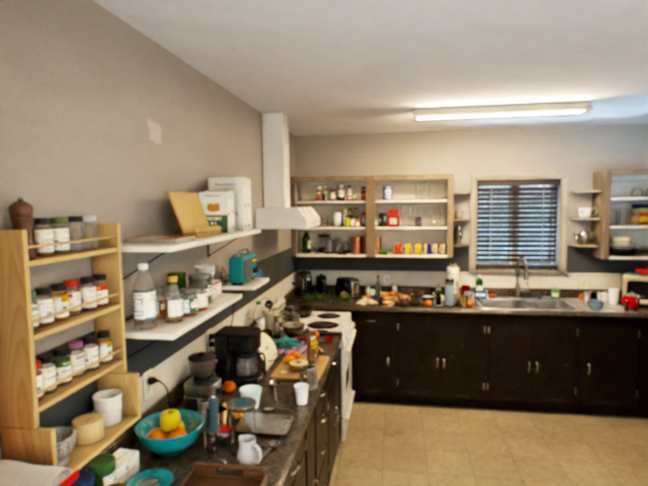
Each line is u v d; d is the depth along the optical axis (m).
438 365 4.182
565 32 1.956
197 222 2.111
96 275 1.519
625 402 3.954
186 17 1.753
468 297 4.128
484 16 1.778
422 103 3.320
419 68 2.455
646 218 4.184
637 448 3.507
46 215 1.387
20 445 1.216
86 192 1.566
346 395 3.644
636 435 3.701
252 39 1.995
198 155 2.454
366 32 1.929
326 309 4.277
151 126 1.982
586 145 4.392
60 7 1.443
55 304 1.340
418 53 2.208
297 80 2.664
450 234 4.380
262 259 3.639
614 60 2.356
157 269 2.034
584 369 3.985
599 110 3.656
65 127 1.466
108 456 1.510
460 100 3.237
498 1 1.646
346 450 3.528
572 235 4.479
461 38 2.013
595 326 3.941
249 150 3.310
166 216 2.113
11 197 1.260
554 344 4.006
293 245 4.632
